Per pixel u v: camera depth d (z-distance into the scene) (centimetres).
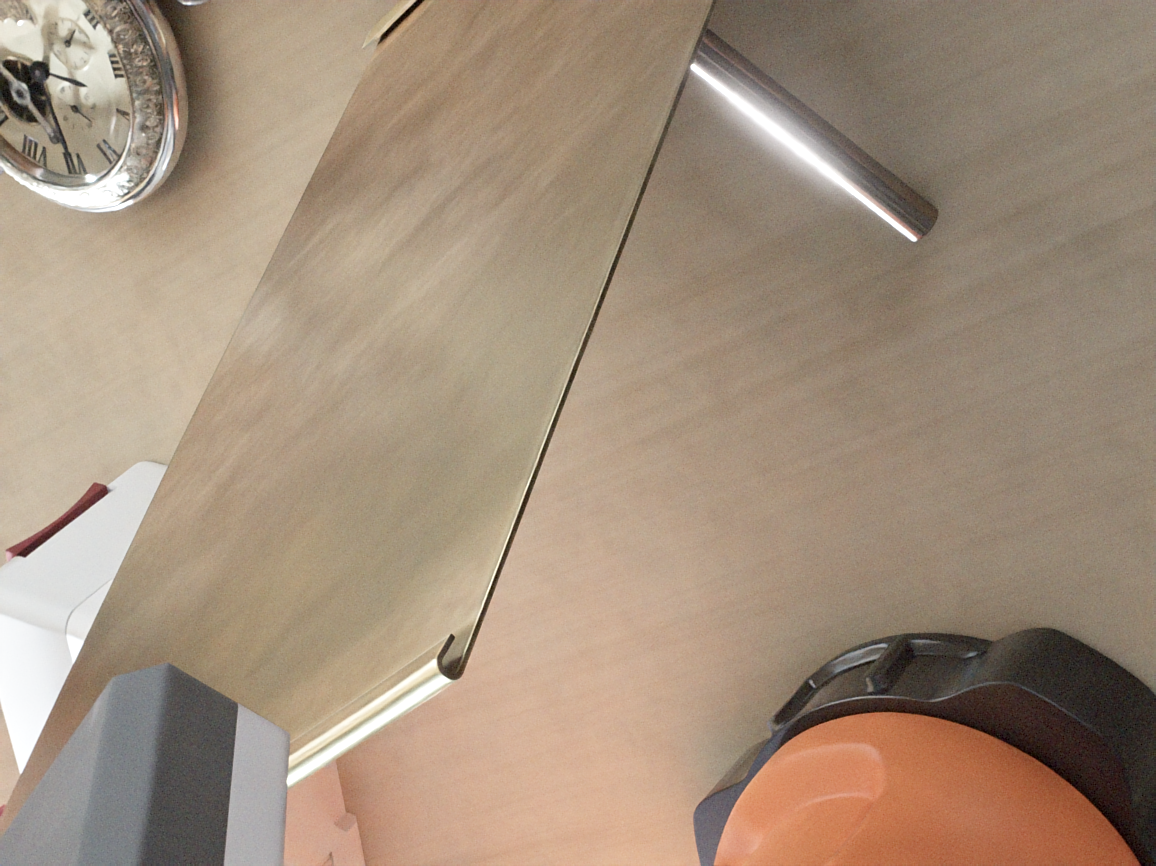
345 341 28.2
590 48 26.9
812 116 32.4
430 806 44.0
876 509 36.1
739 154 34.4
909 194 32.8
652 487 38.0
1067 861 34.0
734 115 34.2
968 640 36.1
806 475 36.4
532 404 21.8
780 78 33.5
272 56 37.9
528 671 41.2
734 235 35.1
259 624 24.7
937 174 33.0
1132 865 34.5
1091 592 34.8
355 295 29.0
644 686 40.0
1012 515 34.9
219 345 41.3
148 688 13.4
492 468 21.7
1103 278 32.4
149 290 41.6
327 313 29.6
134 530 41.6
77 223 41.7
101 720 13.3
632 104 24.5
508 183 26.5
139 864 11.7
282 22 37.5
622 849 42.0
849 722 35.9
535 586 40.2
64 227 41.9
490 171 27.3
